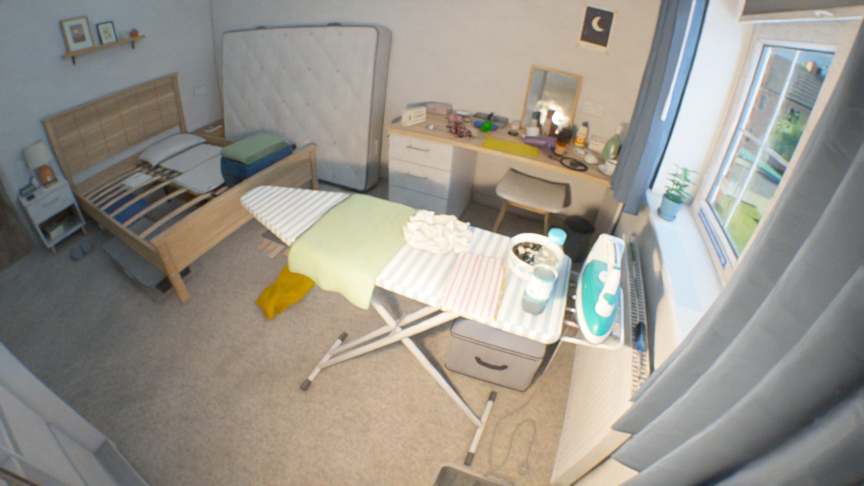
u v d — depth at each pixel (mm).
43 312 1437
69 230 1967
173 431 1153
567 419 1241
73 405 1076
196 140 2901
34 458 459
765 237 313
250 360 1541
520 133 2283
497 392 1554
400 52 2496
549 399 1530
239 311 1780
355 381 1538
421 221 1019
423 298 818
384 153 3062
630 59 1916
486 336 1470
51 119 1724
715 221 1085
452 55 2372
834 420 219
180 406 1258
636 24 1775
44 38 1466
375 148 2790
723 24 904
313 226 993
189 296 1786
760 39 813
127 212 2174
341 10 2447
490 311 773
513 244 950
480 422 1377
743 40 897
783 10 585
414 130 2129
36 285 1589
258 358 1559
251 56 2714
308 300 1917
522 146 2065
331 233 973
